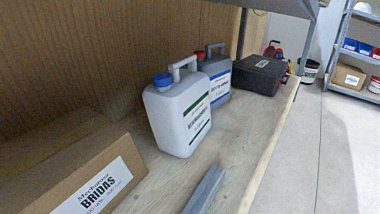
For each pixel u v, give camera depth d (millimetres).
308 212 555
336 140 1024
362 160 883
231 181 393
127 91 517
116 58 435
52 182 123
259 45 2043
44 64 224
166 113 321
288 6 356
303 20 1889
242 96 820
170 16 627
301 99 1467
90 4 293
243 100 788
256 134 591
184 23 733
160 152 402
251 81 849
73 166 155
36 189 106
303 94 1573
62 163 150
